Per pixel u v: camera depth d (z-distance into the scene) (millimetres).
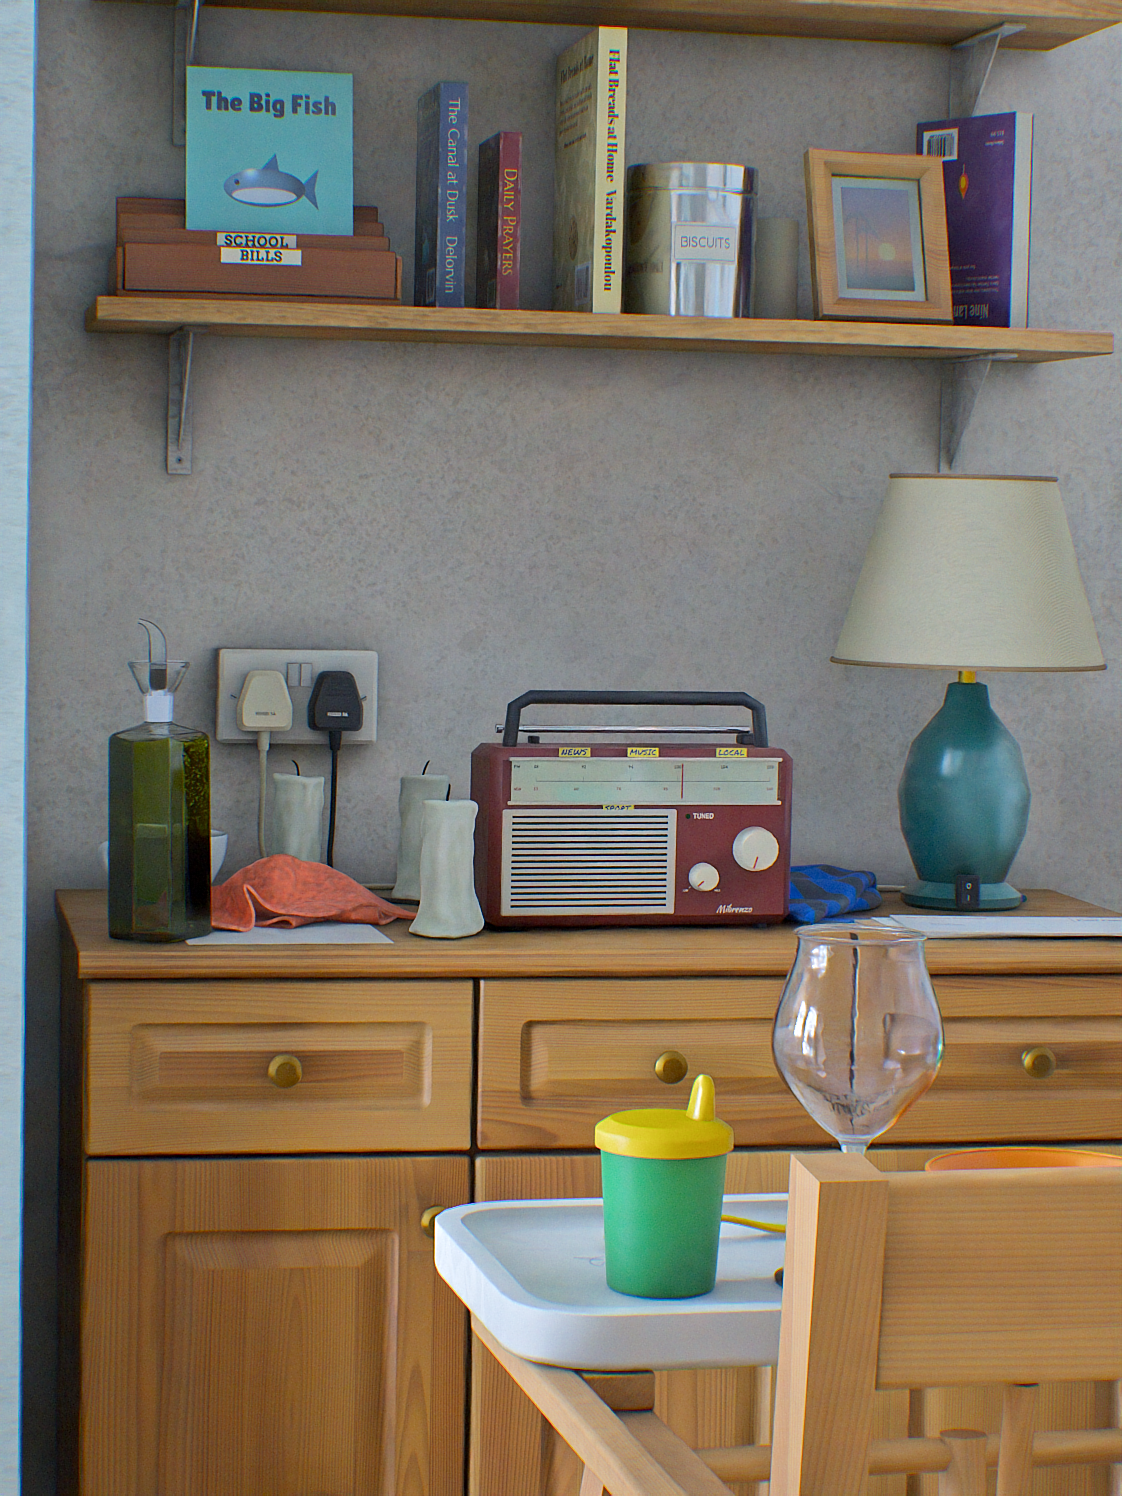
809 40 3108
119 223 2912
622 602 3111
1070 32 3032
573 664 3106
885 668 3166
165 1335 2639
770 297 3028
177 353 3007
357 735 3032
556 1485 2711
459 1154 2675
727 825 2813
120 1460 2633
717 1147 1658
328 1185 2650
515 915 2769
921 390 3153
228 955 2616
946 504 2940
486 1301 1650
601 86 2875
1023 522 2937
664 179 2940
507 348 3072
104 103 2984
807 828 3162
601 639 3109
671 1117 1680
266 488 3038
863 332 2932
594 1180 2693
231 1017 2625
